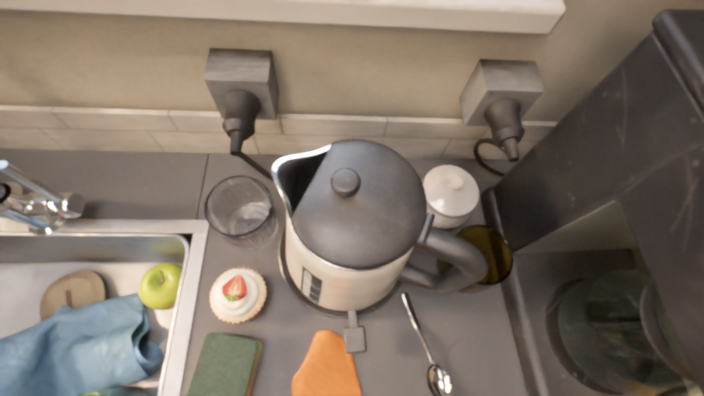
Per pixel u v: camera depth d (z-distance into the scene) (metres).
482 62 0.389
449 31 0.357
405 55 0.385
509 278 0.449
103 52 0.376
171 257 0.582
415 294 0.465
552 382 0.394
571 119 0.333
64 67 0.395
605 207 0.298
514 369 0.434
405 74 0.412
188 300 0.442
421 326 0.448
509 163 0.565
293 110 0.472
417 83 0.426
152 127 0.474
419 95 0.447
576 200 0.330
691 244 0.223
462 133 0.497
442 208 0.445
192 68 0.399
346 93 0.441
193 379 0.379
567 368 0.398
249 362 0.390
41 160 0.514
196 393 0.374
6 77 0.409
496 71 0.384
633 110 0.267
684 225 0.227
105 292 0.575
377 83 0.425
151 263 0.608
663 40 0.241
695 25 0.234
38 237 0.472
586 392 0.392
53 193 0.403
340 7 0.298
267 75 0.361
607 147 0.293
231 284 0.388
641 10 0.337
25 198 0.417
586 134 0.315
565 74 0.415
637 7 0.334
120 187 0.504
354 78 0.417
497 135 0.384
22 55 0.379
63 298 0.556
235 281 0.394
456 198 0.447
